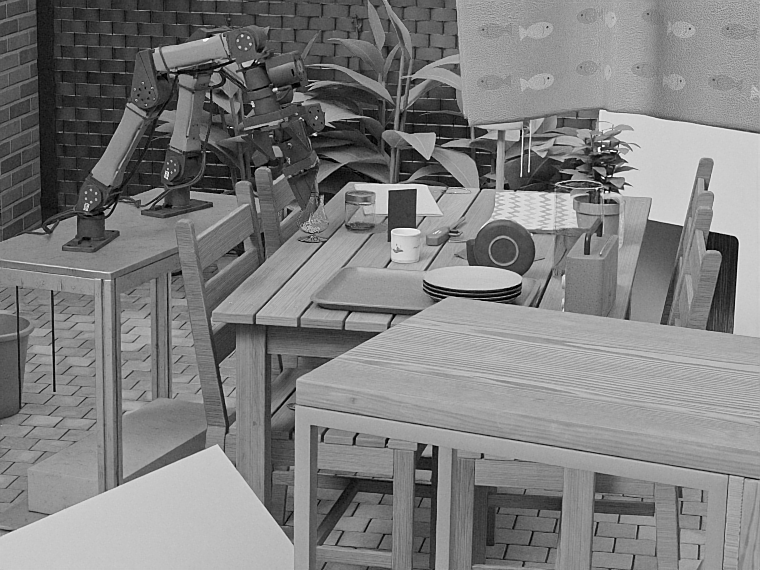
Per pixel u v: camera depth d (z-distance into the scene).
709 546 2.326
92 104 7.429
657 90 2.759
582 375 2.563
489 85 2.857
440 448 2.999
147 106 4.160
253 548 2.762
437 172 7.242
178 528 2.696
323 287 3.947
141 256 4.194
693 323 3.821
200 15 7.274
